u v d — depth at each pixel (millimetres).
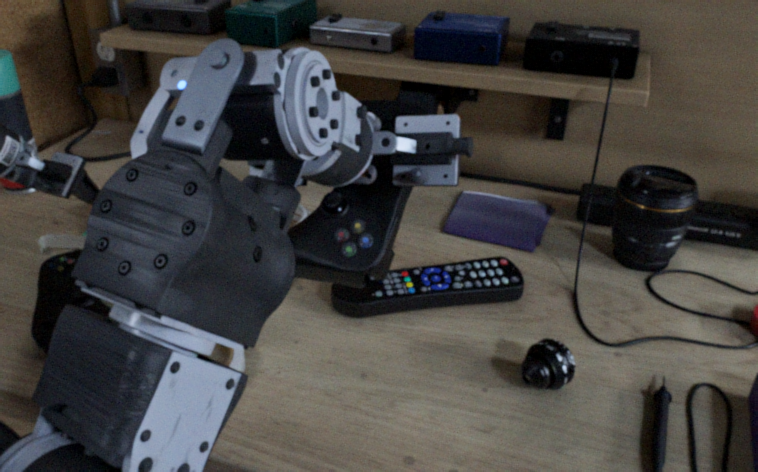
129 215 303
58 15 1140
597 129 928
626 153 930
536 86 771
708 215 832
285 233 371
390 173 501
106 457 285
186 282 293
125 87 1117
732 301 741
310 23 947
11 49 1063
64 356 309
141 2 960
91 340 300
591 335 689
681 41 839
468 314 724
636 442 572
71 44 1178
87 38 1154
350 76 1021
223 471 569
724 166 892
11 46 1062
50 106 1158
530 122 957
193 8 927
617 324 708
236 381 320
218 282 313
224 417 318
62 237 830
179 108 314
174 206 296
